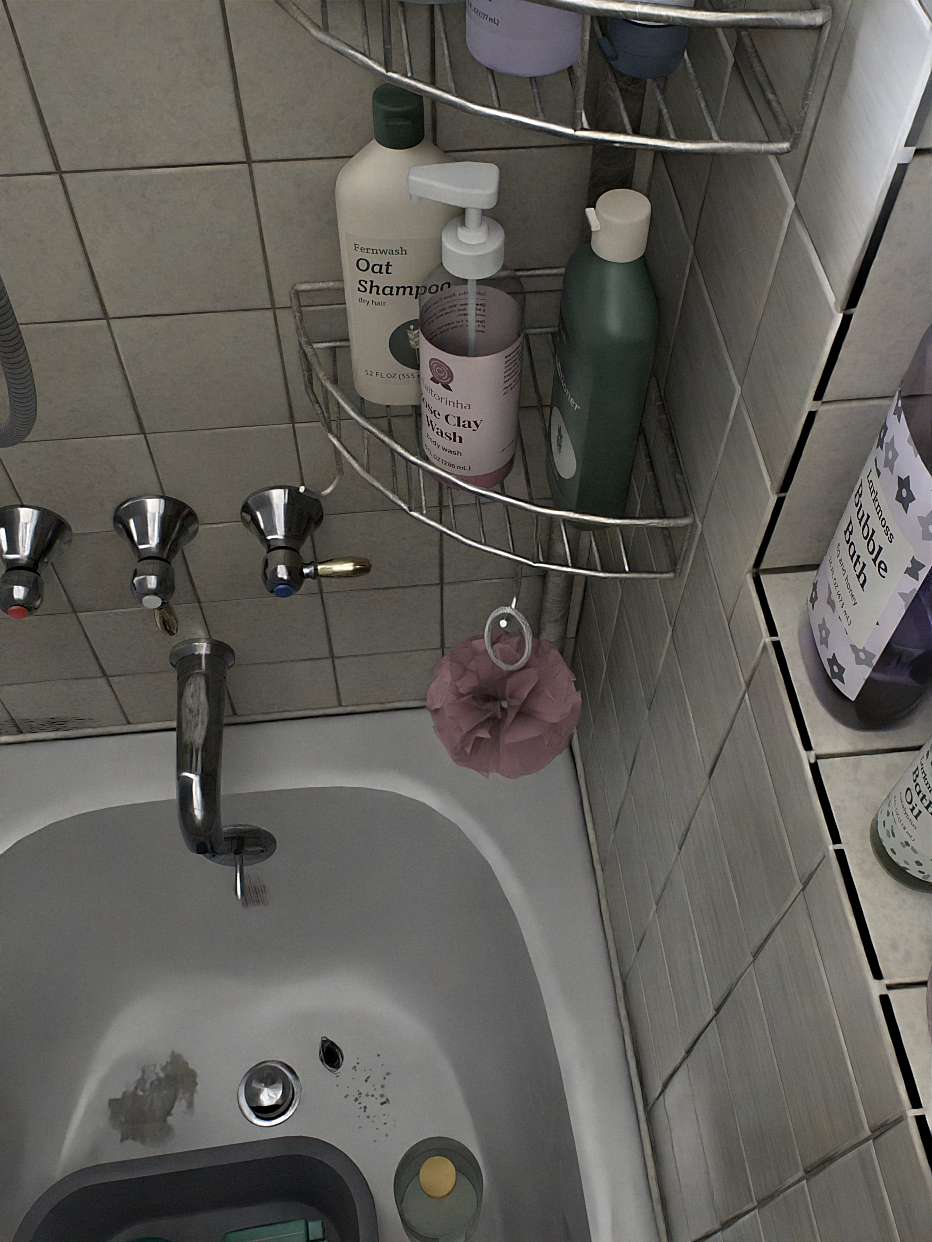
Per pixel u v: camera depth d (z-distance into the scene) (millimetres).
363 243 641
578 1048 1026
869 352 468
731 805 651
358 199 620
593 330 567
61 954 1276
